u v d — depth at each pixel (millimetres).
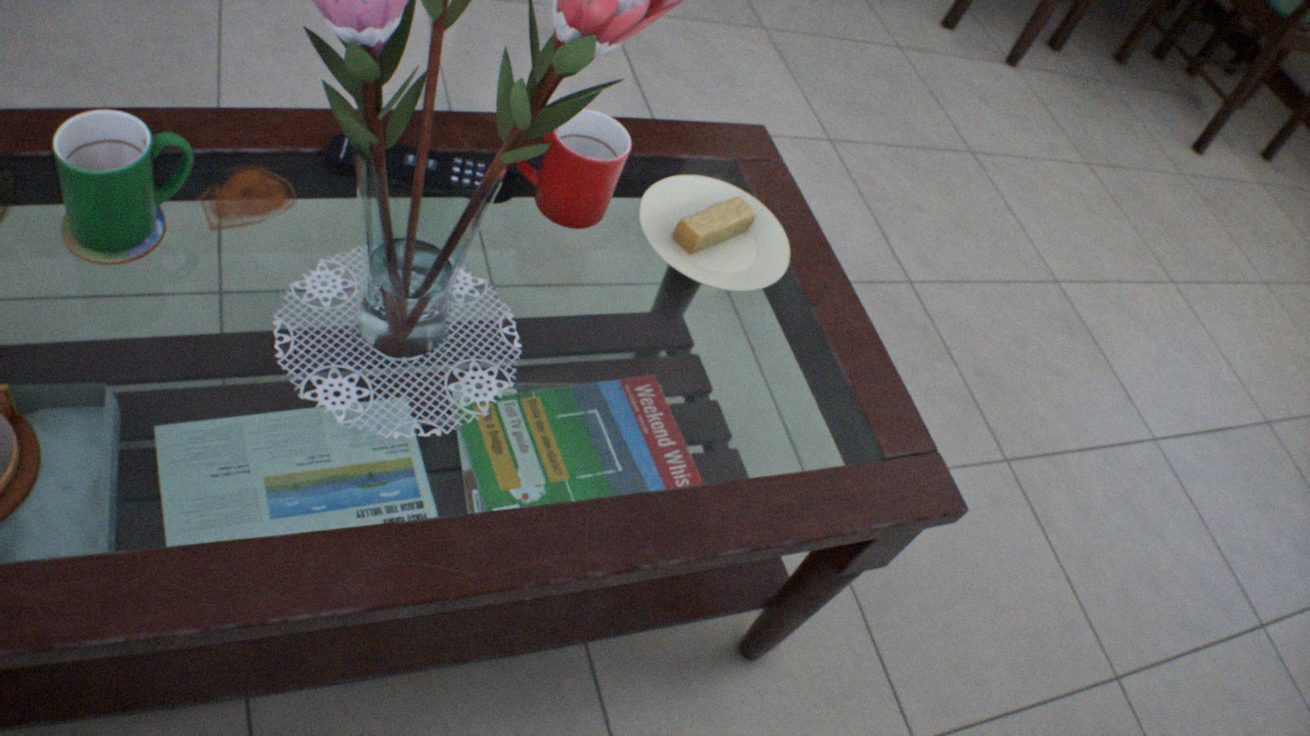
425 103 705
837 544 875
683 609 1102
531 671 1134
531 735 1085
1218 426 1875
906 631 1335
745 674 1219
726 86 2034
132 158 791
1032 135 2360
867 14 2473
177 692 867
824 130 2050
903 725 1241
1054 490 1603
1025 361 1790
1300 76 3196
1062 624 1430
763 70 2123
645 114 1881
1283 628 1580
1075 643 1415
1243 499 1760
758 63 2135
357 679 937
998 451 1617
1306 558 1717
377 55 574
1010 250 2002
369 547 709
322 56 574
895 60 2360
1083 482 1639
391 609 691
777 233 1062
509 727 1083
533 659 1144
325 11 524
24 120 845
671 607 1099
